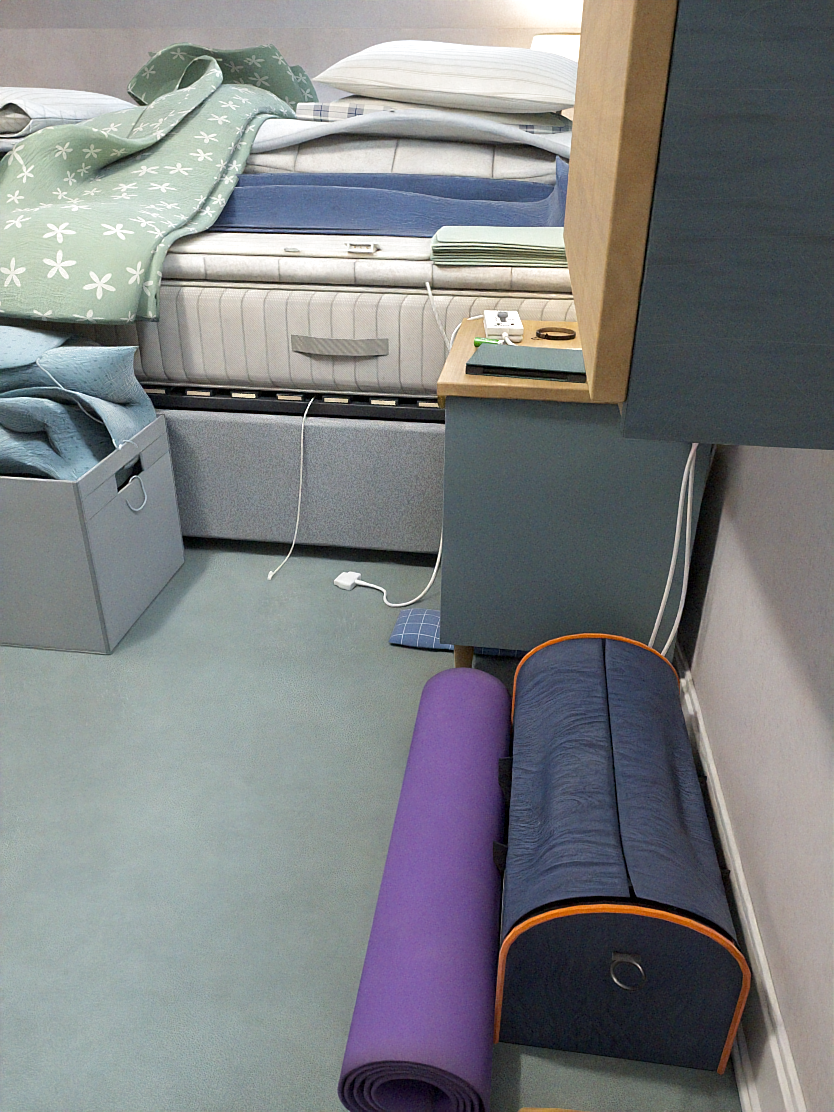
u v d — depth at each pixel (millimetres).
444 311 1581
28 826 1138
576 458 1156
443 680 1263
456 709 1189
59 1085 834
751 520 1029
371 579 1758
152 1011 904
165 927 998
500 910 1024
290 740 1300
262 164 2080
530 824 949
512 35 3374
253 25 3473
